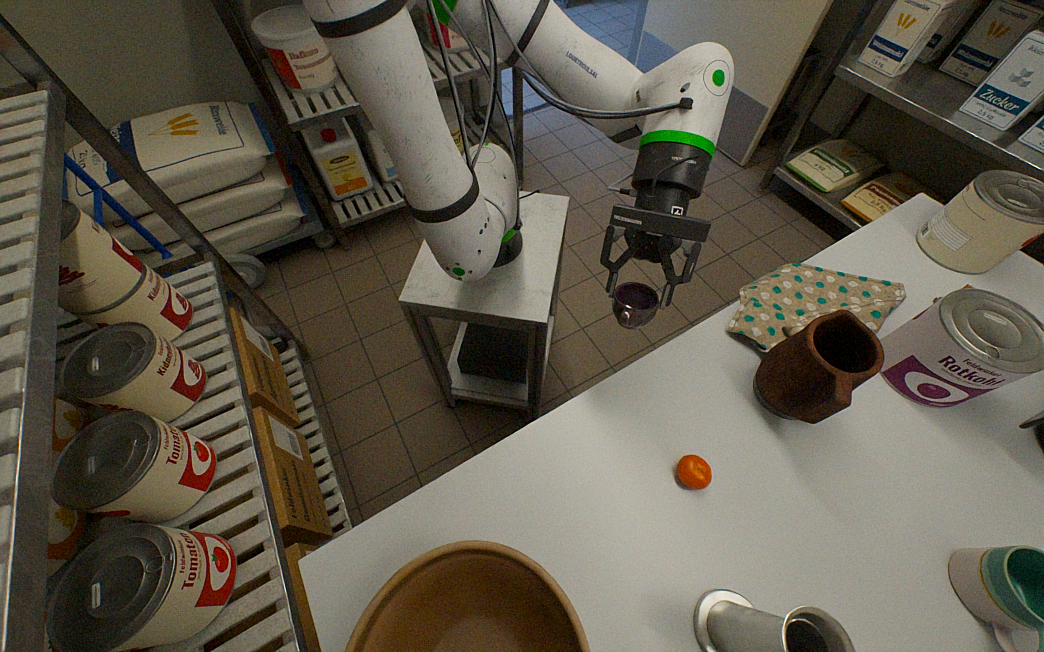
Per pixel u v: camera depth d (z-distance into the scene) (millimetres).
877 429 721
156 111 1604
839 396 575
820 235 1955
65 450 663
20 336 439
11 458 372
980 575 563
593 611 583
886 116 1898
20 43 682
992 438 712
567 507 656
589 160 2264
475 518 648
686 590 596
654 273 1837
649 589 597
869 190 1788
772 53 1842
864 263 922
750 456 697
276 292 1791
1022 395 753
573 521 645
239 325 1211
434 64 1606
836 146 1945
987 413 735
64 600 557
